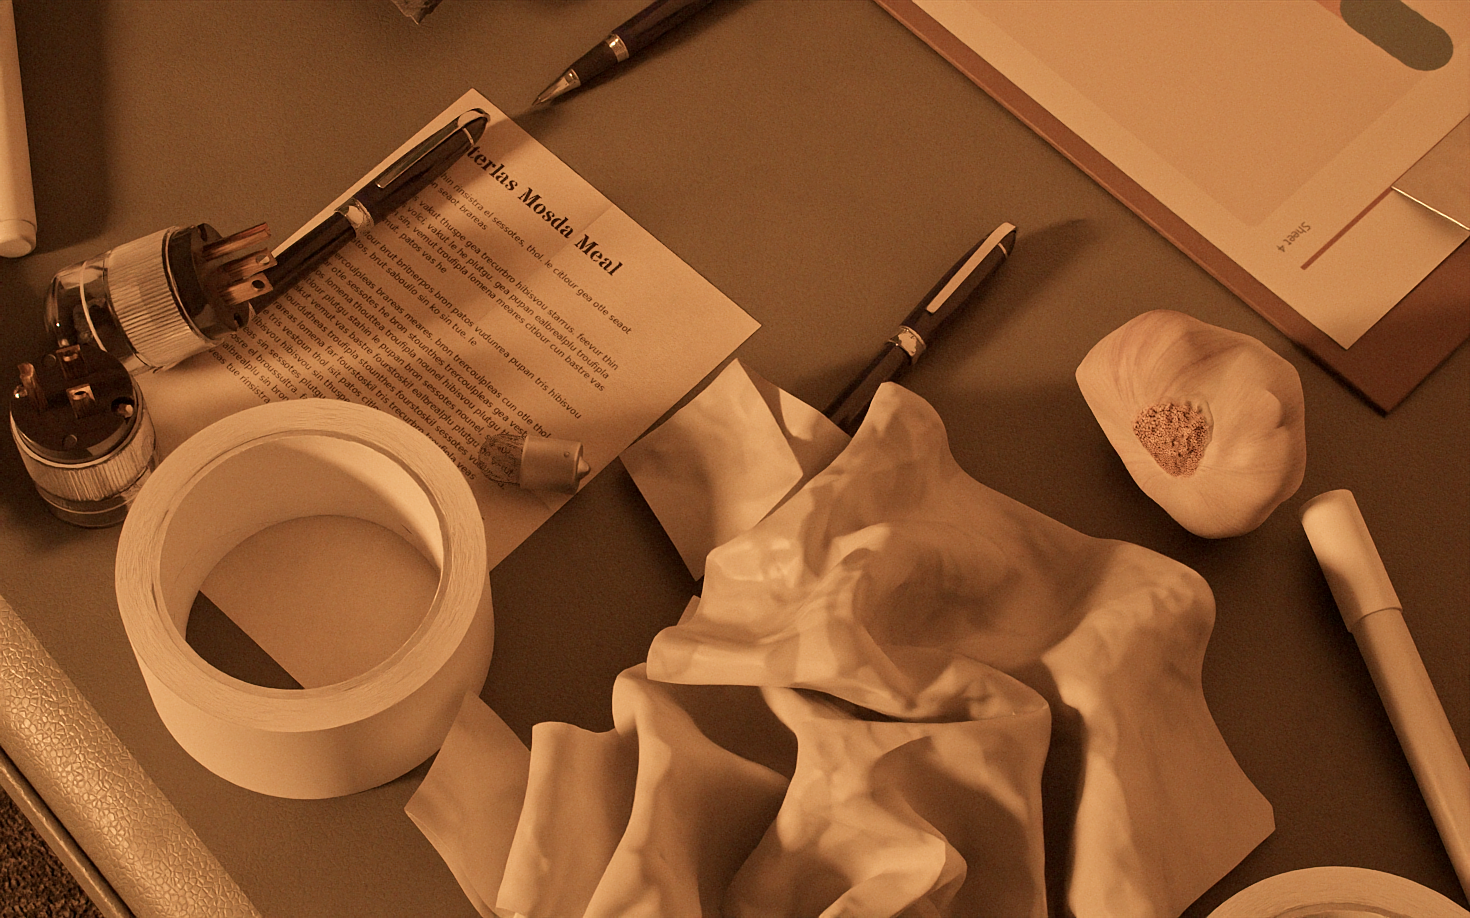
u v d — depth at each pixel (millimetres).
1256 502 811
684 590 828
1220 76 915
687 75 914
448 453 847
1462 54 921
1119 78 914
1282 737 812
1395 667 804
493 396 856
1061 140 903
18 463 842
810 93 912
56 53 911
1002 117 910
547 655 817
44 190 887
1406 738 799
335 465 807
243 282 827
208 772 798
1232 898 737
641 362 863
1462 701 818
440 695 775
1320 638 827
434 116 904
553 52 917
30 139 896
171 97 905
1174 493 822
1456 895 791
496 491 841
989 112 911
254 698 756
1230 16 926
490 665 815
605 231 885
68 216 883
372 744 771
